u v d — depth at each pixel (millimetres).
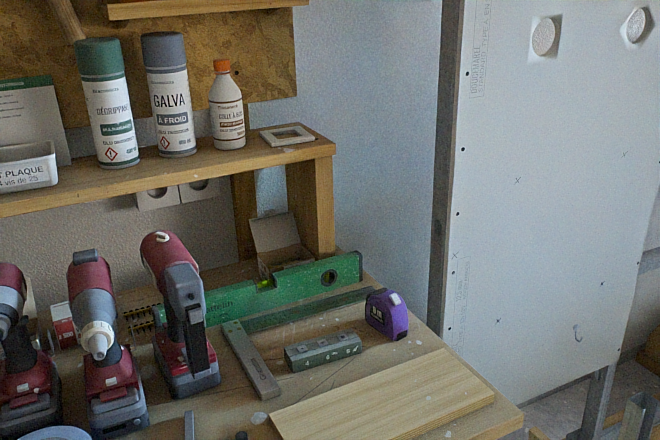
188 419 828
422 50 1323
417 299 1610
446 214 1140
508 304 1303
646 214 1409
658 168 1363
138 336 1024
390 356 957
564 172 1224
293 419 812
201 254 1266
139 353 981
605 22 1119
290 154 1029
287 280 1083
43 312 1099
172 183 954
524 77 1080
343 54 1240
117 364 833
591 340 1507
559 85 1126
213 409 859
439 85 1070
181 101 980
